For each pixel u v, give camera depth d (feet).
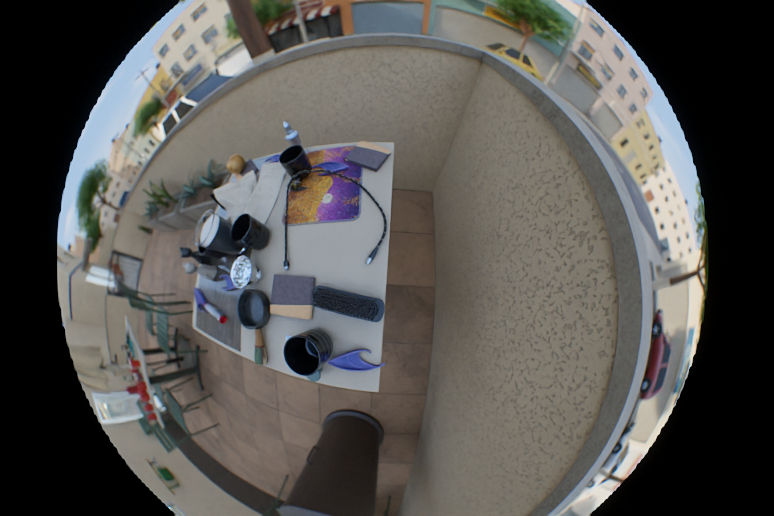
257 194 1.263
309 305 1.033
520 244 1.052
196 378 2.729
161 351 2.045
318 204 1.257
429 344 3.187
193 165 2.285
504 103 0.904
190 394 2.462
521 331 0.927
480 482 0.489
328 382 0.934
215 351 3.082
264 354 0.932
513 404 0.738
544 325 0.717
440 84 1.420
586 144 0.307
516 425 0.601
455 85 1.380
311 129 2.296
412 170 3.362
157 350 1.873
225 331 1.008
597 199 0.339
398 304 3.420
